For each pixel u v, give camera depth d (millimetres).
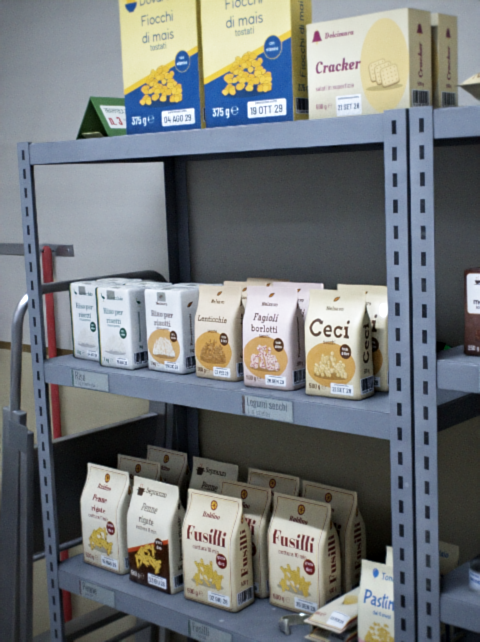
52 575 2176
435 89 1550
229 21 1690
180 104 1801
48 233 2778
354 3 2028
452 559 1748
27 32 2725
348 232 2110
